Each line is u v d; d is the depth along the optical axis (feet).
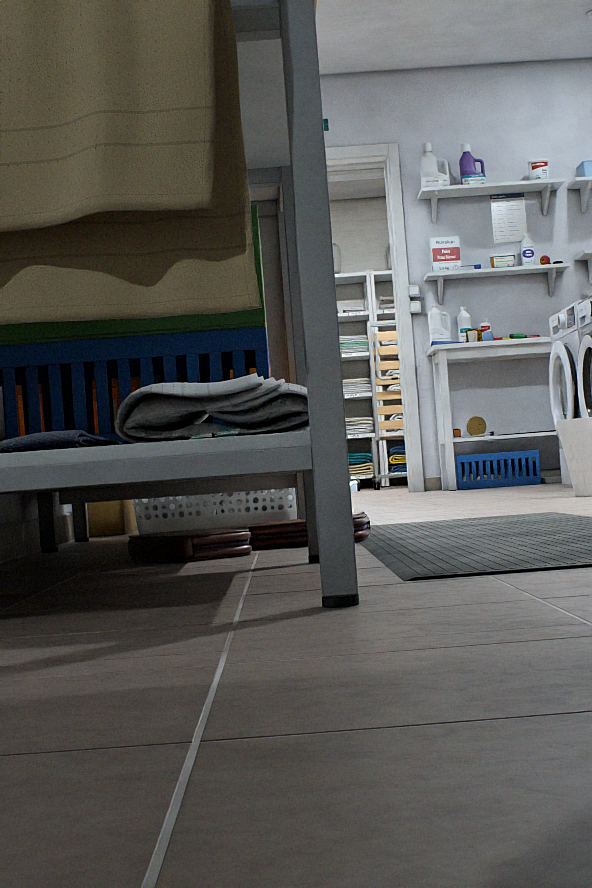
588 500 14.441
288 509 13.649
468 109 26.869
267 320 11.507
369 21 23.820
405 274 26.733
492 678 3.032
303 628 4.311
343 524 4.908
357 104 26.848
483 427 26.240
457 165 26.839
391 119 26.848
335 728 2.572
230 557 8.635
